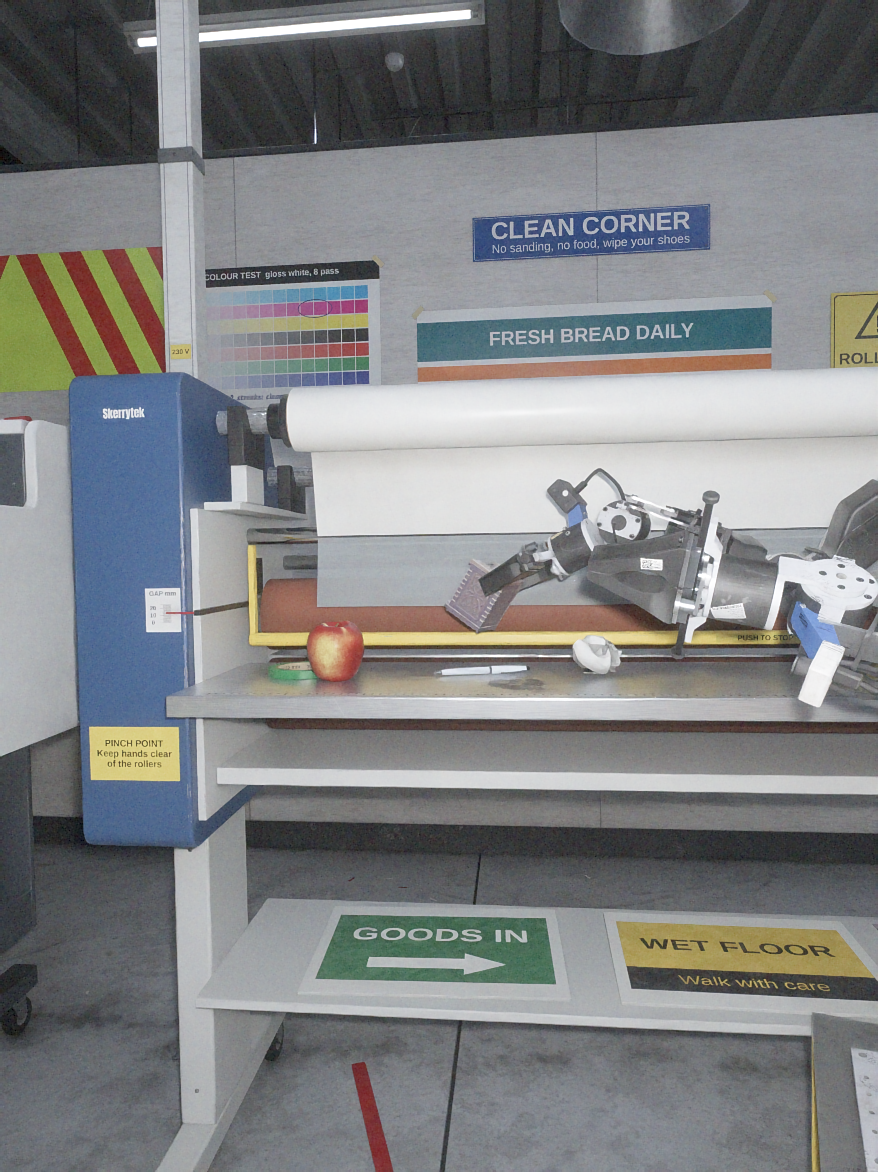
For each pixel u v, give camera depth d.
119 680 1.103
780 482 1.190
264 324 2.845
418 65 4.412
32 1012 1.882
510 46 4.234
